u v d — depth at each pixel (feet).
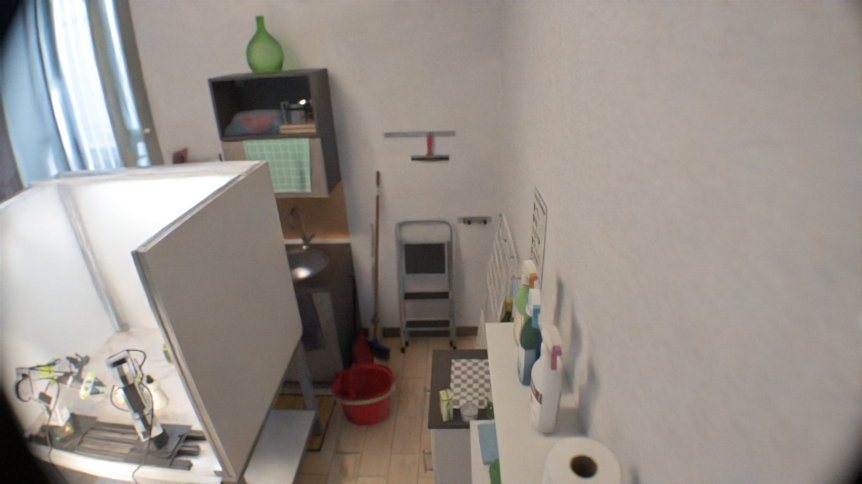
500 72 8.259
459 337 10.847
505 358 3.803
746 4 1.193
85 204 6.202
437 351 6.223
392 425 8.348
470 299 10.439
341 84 8.363
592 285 2.856
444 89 8.400
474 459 4.379
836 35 0.862
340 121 8.664
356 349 9.149
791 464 1.009
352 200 9.376
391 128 8.720
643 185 2.034
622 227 2.313
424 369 9.813
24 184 8.821
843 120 0.873
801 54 0.990
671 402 1.744
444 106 8.535
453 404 5.239
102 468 4.509
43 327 5.485
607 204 2.540
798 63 1.005
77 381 5.013
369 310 10.585
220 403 4.420
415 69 8.246
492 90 8.404
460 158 8.975
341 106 8.540
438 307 10.540
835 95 0.890
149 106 8.914
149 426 4.628
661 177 1.845
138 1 7.626
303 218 9.516
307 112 7.781
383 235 9.727
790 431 1.032
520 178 5.973
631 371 2.193
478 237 9.740
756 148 1.206
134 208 6.253
